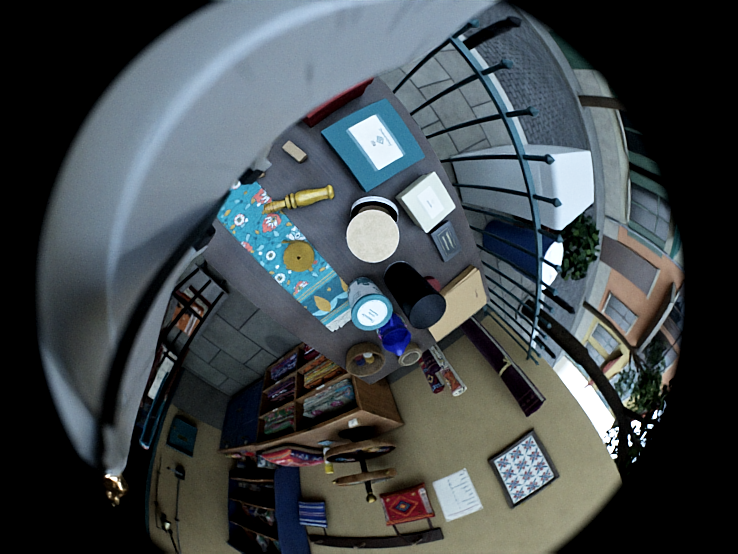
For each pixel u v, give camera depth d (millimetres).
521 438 526
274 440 934
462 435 774
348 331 669
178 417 1121
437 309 463
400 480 755
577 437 278
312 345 673
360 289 505
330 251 515
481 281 633
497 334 1046
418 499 561
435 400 1041
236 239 439
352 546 422
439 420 929
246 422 1352
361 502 725
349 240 413
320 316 611
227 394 1947
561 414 444
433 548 269
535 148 574
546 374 652
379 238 411
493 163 731
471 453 662
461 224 541
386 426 992
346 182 429
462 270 633
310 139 355
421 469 751
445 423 892
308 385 1227
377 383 1186
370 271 568
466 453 680
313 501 798
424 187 407
